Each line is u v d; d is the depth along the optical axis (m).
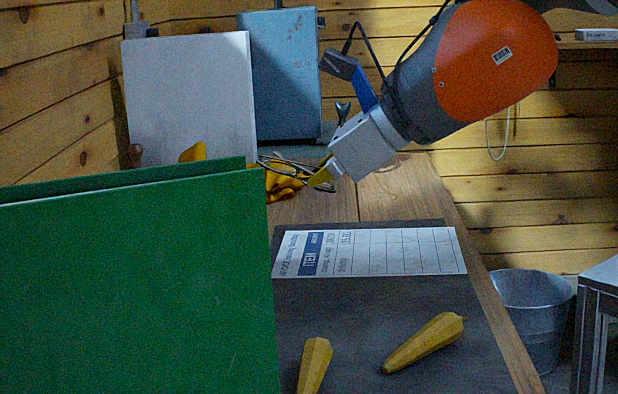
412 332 0.895
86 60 1.507
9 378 0.410
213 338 0.451
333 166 0.922
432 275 1.059
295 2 2.270
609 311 1.159
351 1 2.264
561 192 2.402
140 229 0.420
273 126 1.948
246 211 0.441
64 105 1.376
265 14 1.872
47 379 0.418
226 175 0.431
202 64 1.627
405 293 1.006
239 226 0.441
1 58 1.107
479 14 0.853
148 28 1.792
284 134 1.952
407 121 0.890
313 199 1.452
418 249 1.161
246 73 1.624
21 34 1.184
